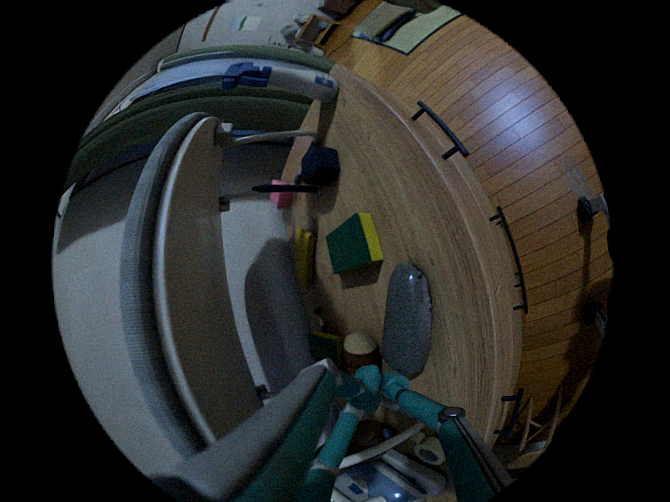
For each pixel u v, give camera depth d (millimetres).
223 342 132
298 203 388
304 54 891
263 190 252
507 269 247
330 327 338
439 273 136
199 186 106
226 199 284
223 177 455
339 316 300
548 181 229
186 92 179
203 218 129
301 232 339
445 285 131
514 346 184
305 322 458
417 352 127
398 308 138
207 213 151
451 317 127
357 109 174
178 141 56
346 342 214
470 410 95
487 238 163
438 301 139
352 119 188
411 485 94
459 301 120
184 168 63
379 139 161
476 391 95
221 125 145
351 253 206
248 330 382
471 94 366
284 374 385
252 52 639
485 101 326
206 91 218
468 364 109
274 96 341
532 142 225
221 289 208
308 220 352
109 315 164
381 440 182
